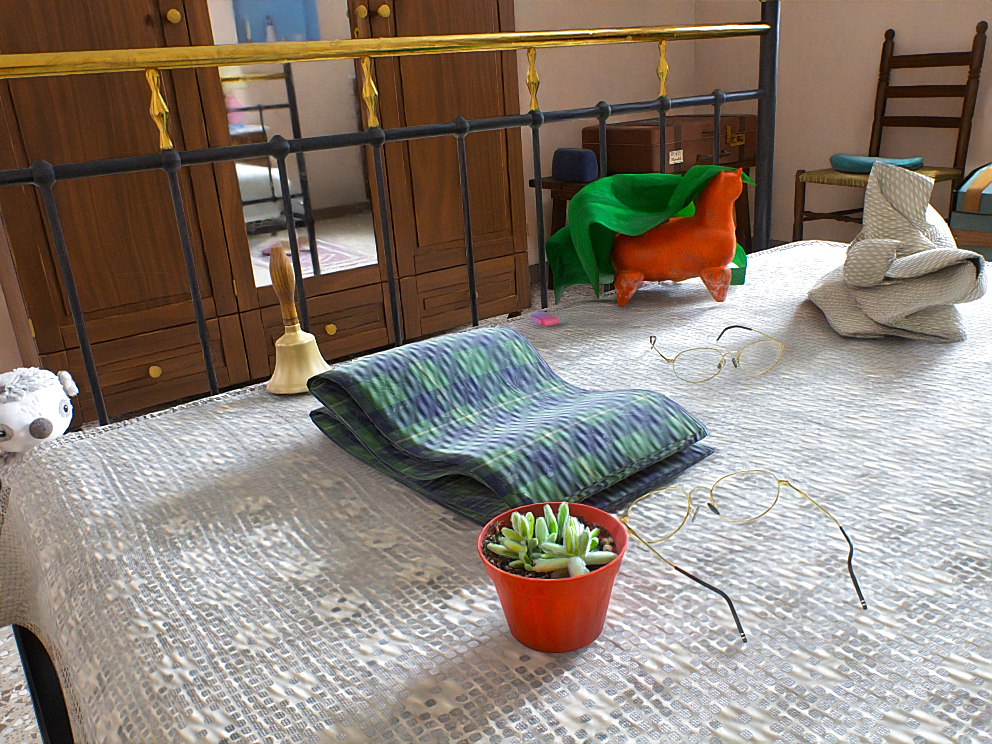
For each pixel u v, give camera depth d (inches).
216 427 35.22
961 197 95.15
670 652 19.92
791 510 24.97
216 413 36.75
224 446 33.28
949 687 18.22
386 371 30.35
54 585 25.39
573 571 18.86
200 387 90.61
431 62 97.05
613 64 142.92
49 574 27.45
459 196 103.55
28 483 31.54
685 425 28.46
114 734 19.25
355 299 98.73
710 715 17.93
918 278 39.36
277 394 37.52
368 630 21.51
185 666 20.19
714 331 41.97
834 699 18.12
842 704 17.97
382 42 44.52
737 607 21.35
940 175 112.96
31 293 79.11
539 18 132.27
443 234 103.54
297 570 24.40
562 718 17.73
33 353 84.82
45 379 72.77
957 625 20.08
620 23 141.67
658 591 22.24
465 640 20.87
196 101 83.39
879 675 18.22
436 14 95.96
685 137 126.25
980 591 21.30
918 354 36.54
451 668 19.41
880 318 38.07
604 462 25.81
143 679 20.61
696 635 20.44
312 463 30.58
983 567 21.68
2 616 33.21
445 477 27.60
